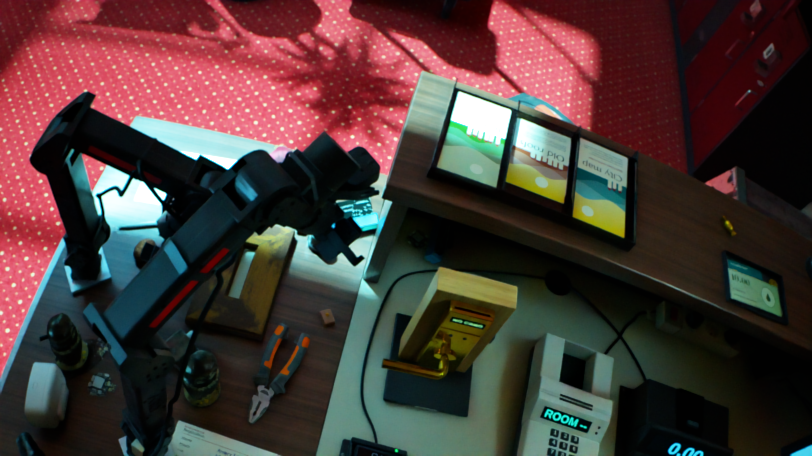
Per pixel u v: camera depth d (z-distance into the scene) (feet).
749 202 5.720
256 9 8.004
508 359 4.450
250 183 2.156
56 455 3.519
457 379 4.266
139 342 2.369
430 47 8.547
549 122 3.788
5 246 6.190
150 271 2.252
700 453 4.333
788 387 5.125
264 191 2.149
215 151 4.328
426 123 3.526
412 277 4.435
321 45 8.058
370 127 7.817
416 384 4.183
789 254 4.086
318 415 4.006
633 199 3.779
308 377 4.054
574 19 9.698
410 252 4.486
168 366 2.611
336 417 4.032
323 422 4.006
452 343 3.789
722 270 3.823
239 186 2.174
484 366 4.388
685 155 9.294
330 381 4.084
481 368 4.378
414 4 8.787
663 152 9.157
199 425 3.800
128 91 7.108
